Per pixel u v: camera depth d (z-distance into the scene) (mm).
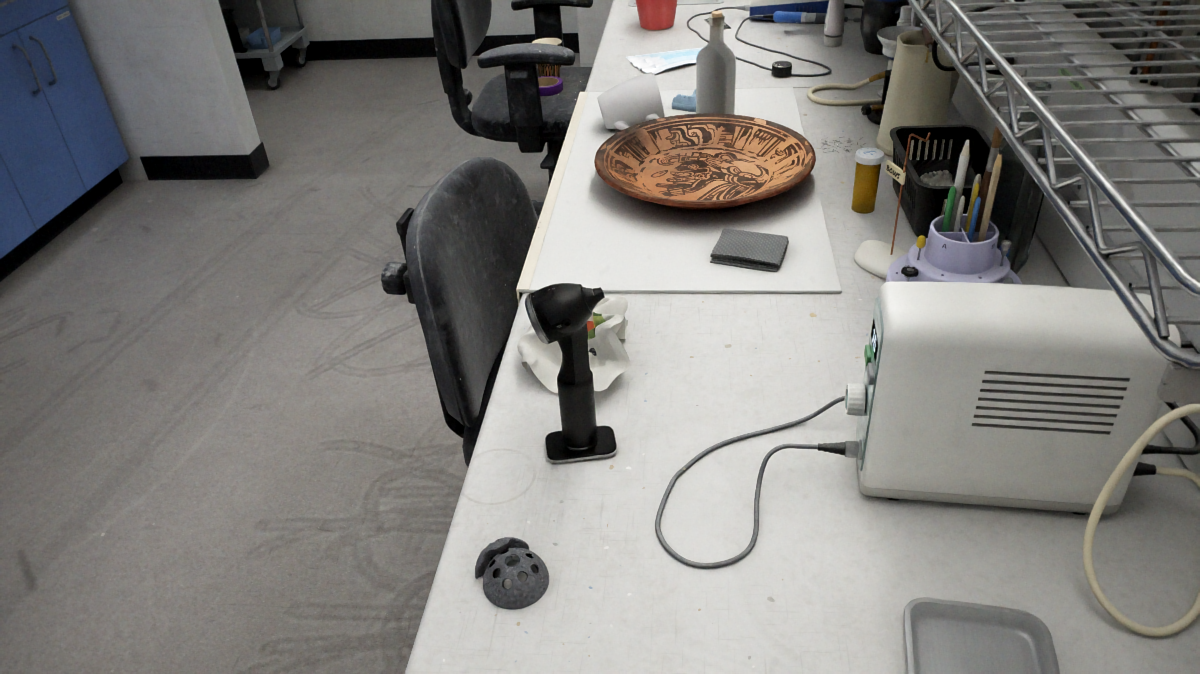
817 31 1930
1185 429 793
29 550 1934
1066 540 739
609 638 687
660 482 823
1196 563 712
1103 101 933
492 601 719
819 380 934
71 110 3169
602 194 1317
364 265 2888
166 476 2105
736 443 861
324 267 2893
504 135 2432
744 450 852
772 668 657
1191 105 482
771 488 809
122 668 1670
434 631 702
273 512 1985
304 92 4345
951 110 1519
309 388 2357
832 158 1387
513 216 1452
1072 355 663
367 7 4577
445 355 1192
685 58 1800
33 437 2256
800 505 789
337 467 2095
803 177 1225
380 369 2409
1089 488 733
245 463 2126
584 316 758
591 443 853
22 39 2937
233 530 1947
